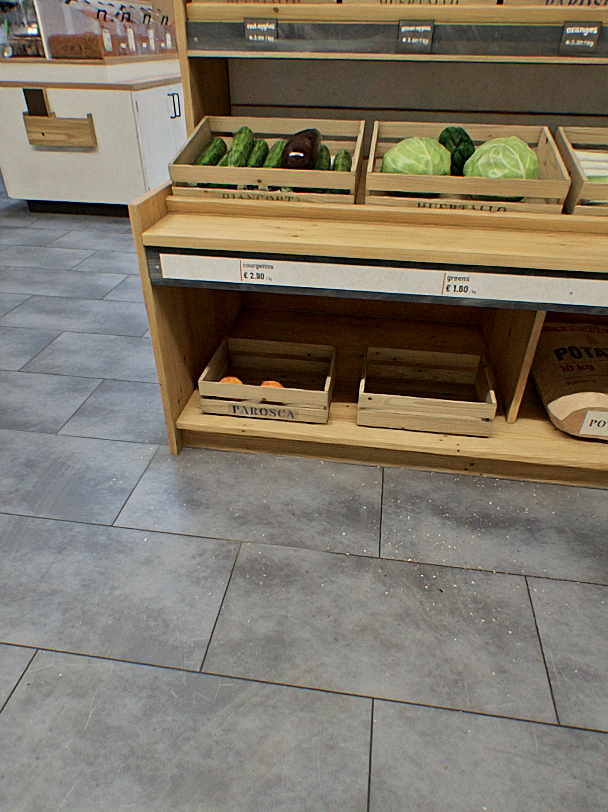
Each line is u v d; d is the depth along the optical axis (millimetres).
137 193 3140
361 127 1269
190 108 1293
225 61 1504
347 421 1383
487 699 903
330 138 1596
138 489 1312
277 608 1042
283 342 1520
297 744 842
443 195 1209
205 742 843
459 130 1174
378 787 795
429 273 1051
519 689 918
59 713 876
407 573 1114
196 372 1500
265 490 1314
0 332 1994
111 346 1915
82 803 774
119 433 1496
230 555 1148
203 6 1190
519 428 1367
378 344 1735
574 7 1104
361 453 1382
